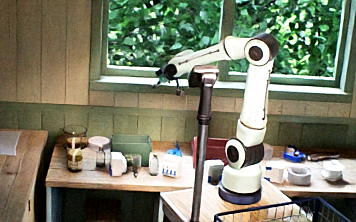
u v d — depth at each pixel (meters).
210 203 2.701
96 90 3.431
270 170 3.187
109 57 4.642
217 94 3.467
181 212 2.618
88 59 3.391
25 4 3.279
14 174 3.016
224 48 2.564
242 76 3.541
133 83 3.425
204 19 4.351
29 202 3.028
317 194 3.143
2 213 2.697
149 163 3.294
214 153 3.246
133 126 3.523
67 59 3.385
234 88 3.461
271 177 3.194
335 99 3.507
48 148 3.543
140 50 4.285
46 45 3.355
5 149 3.246
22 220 2.860
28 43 3.347
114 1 4.601
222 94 3.468
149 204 3.682
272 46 2.488
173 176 3.176
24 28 3.320
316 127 3.576
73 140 3.265
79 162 3.134
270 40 2.496
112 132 3.534
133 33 4.452
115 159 3.112
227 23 3.436
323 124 3.572
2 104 3.441
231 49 2.552
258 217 2.467
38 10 3.293
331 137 3.600
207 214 2.619
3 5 3.276
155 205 3.523
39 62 3.383
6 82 3.410
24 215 2.914
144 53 4.493
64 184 3.063
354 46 3.429
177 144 3.451
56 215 3.399
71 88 3.438
